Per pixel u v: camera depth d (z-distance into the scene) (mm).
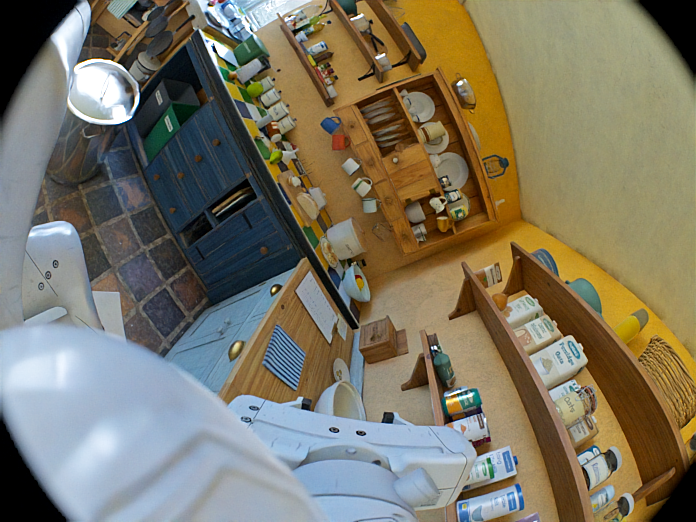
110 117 497
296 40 1018
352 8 907
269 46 1160
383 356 1096
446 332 1079
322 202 1551
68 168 456
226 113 917
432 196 1615
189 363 773
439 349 803
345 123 1247
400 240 1553
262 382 588
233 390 484
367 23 946
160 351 961
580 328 557
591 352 494
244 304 1096
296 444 124
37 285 70
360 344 1110
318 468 88
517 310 803
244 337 744
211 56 760
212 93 867
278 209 1142
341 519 53
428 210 1663
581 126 649
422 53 1014
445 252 1757
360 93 1338
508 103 1182
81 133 390
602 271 783
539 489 314
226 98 879
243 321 879
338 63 1237
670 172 233
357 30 944
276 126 1160
